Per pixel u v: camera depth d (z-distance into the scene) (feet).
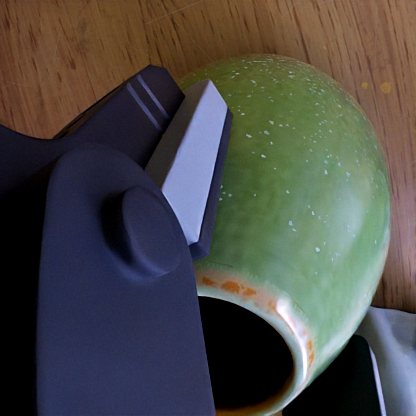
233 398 0.205
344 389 0.259
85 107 0.589
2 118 0.623
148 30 0.529
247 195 0.184
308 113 0.241
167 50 0.536
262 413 0.183
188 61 0.537
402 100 0.500
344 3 0.468
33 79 0.586
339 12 0.474
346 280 0.189
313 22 0.486
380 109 0.511
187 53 0.533
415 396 0.450
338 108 0.272
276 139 0.212
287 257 0.170
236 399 0.200
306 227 0.182
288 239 0.175
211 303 0.409
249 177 0.191
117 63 0.555
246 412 0.188
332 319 0.179
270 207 0.182
